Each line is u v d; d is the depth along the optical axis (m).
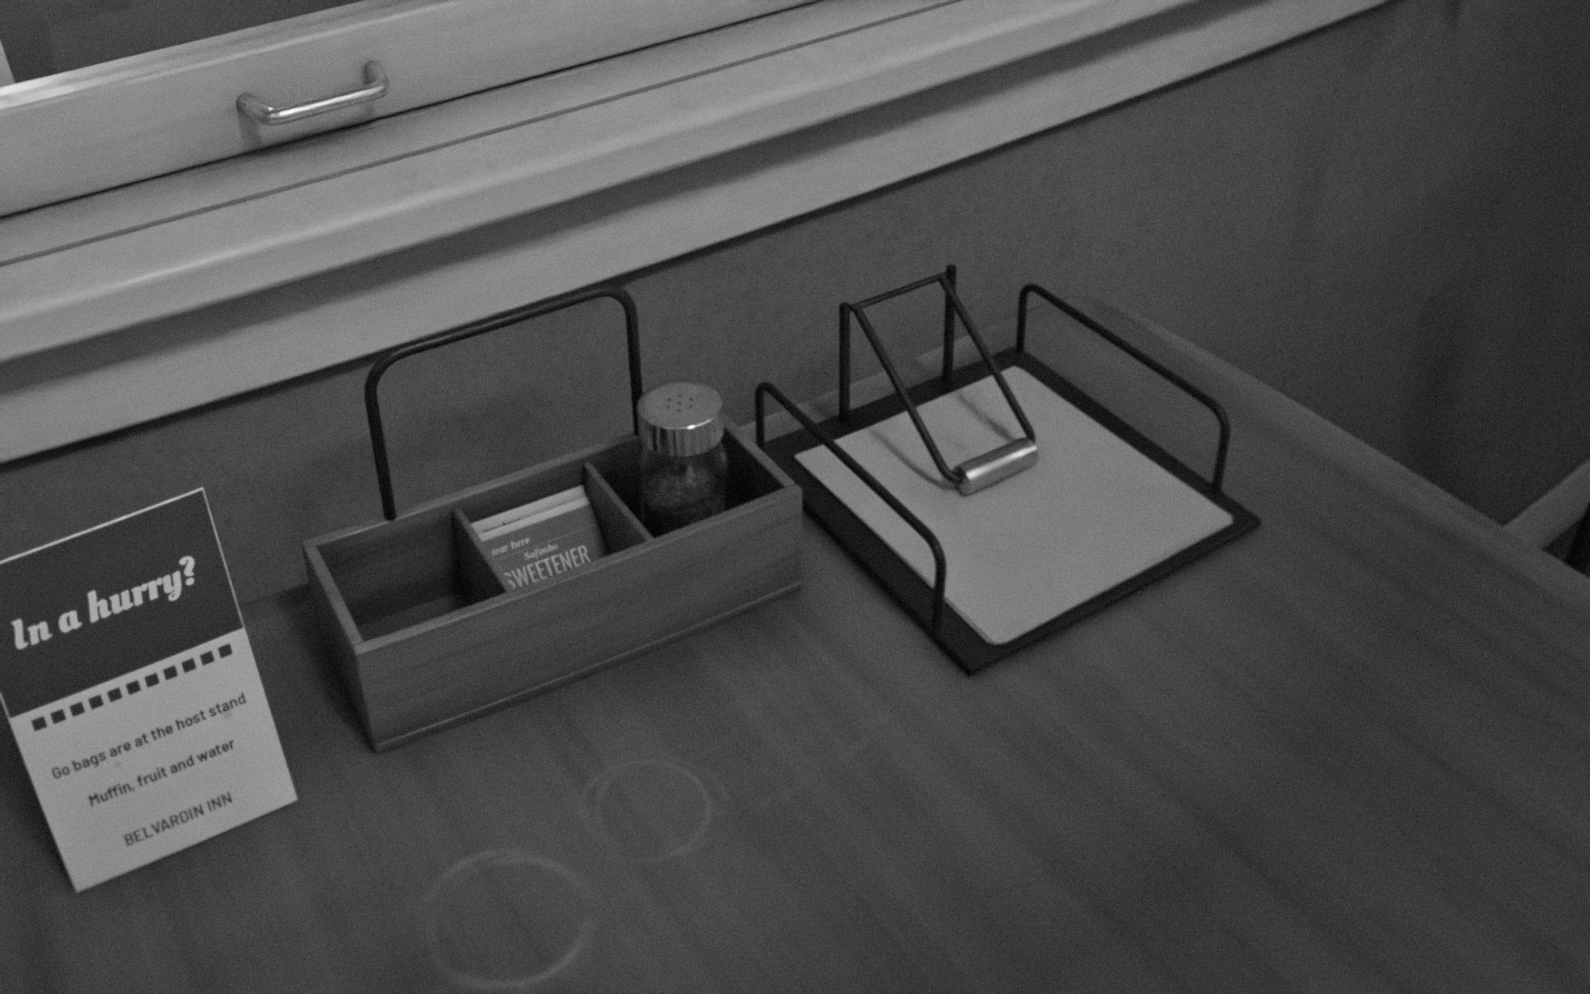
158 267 0.659
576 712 0.615
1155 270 1.002
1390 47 1.052
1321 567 0.616
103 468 0.728
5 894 0.543
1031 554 0.655
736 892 0.513
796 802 0.550
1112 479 0.694
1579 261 1.311
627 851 0.539
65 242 0.690
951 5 0.845
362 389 0.773
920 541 0.676
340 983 0.494
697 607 0.645
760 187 0.818
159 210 0.712
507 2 0.793
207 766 0.565
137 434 0.730
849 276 0.883
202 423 0.742
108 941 0.519
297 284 0.725
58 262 0.671
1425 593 0.584
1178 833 0.498
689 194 0.801
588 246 0.785
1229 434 0.660
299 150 0.761
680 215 0.802
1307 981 0.422
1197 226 1.008
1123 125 0.945
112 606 0.547
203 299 0.668
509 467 0.825
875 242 0.884
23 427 0.690
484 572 0.643
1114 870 0.489
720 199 0.810
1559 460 1.437
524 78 0.810
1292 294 1.086
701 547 0.635
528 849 0.546
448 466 0.808
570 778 0.579
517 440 0.821
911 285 0.768
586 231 0.781
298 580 0.793
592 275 0.791
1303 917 0.448
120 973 0.504
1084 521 0.669
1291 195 1.047
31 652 0.533
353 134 0.772
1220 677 0.568
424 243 0.706
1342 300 1.121
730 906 0.507
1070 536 0.661
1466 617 0.563
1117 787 0.526
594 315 0.817
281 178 0.731
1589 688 0.505
